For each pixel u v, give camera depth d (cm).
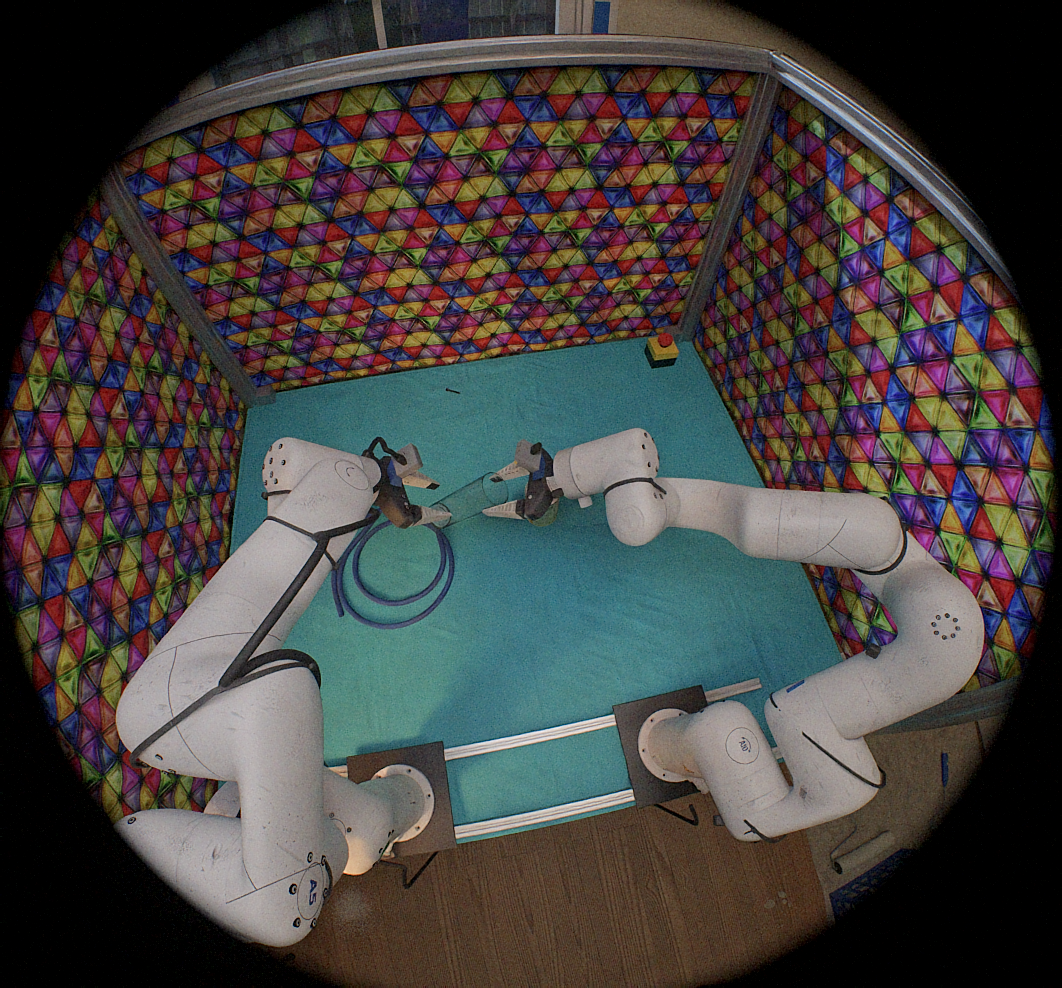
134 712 26.3
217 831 26.3
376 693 87.3
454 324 116.7
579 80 73.4
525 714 85.7
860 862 123.1
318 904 26.7
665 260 111.3
